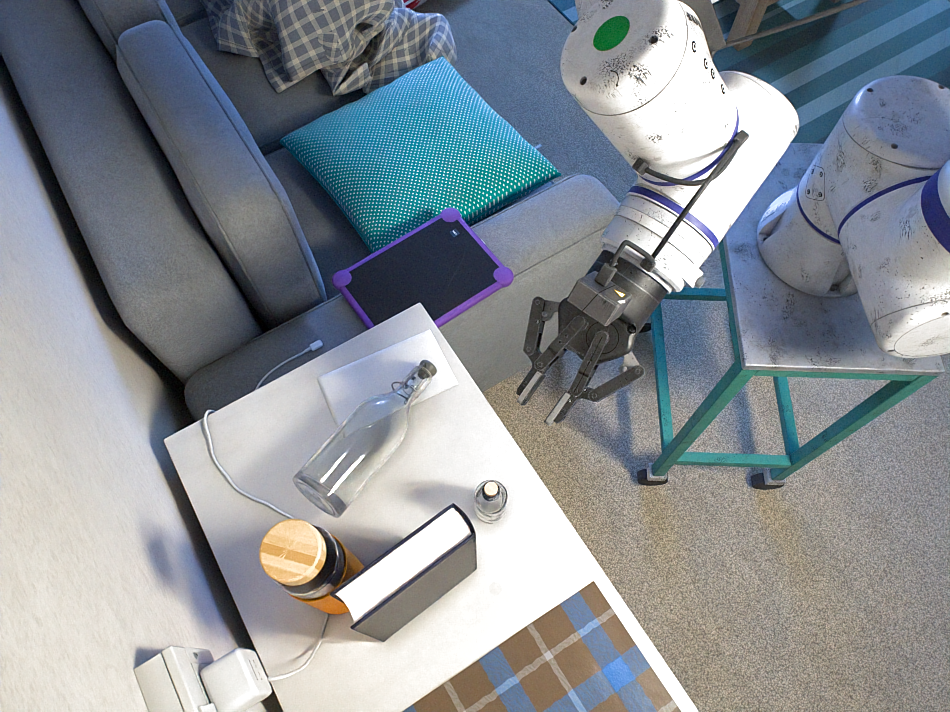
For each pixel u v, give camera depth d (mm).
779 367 1013
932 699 1431
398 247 1205
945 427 1697
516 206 1276
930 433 1690
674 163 568
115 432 796
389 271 1183
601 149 2101
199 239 1035
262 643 780
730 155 554
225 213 979
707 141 556
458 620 790
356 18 1498
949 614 1504
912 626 1494
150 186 1062
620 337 656
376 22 1494
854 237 870
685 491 1630
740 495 1625
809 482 1638
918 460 1660
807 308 1054
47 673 415
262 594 804
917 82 875
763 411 1719
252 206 986
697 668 1461
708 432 1695
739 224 1124
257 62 1668
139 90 1105
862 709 1424
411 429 893
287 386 921
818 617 1504
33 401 617
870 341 1028
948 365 1771
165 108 1061
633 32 494
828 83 2211
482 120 1410
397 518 842
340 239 1431
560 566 816
